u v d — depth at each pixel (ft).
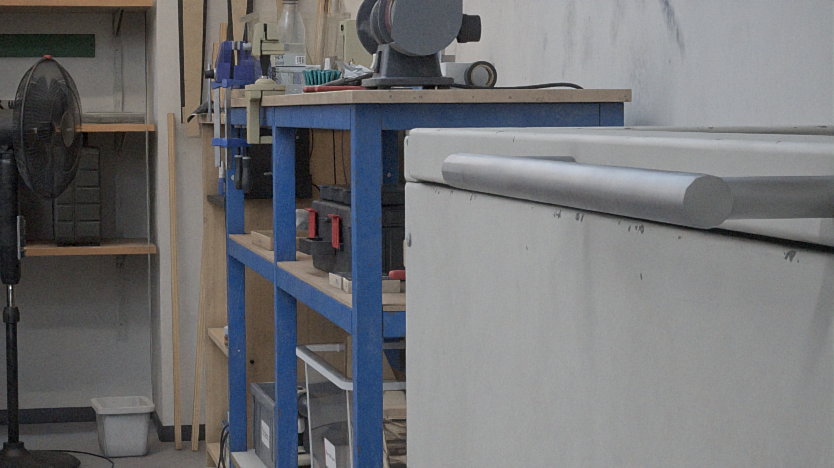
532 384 2.438
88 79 21.495
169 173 20.007
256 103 13.331
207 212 18.720
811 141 1.579
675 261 1.898
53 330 21.576
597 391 2.163
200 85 20.005
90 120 20.238
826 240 1.513
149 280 20.174
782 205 1.464
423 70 10.141
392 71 10.114
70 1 19.899
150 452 19.700
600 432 2.155
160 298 20.313
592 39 11.232
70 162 18.683
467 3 14.314
